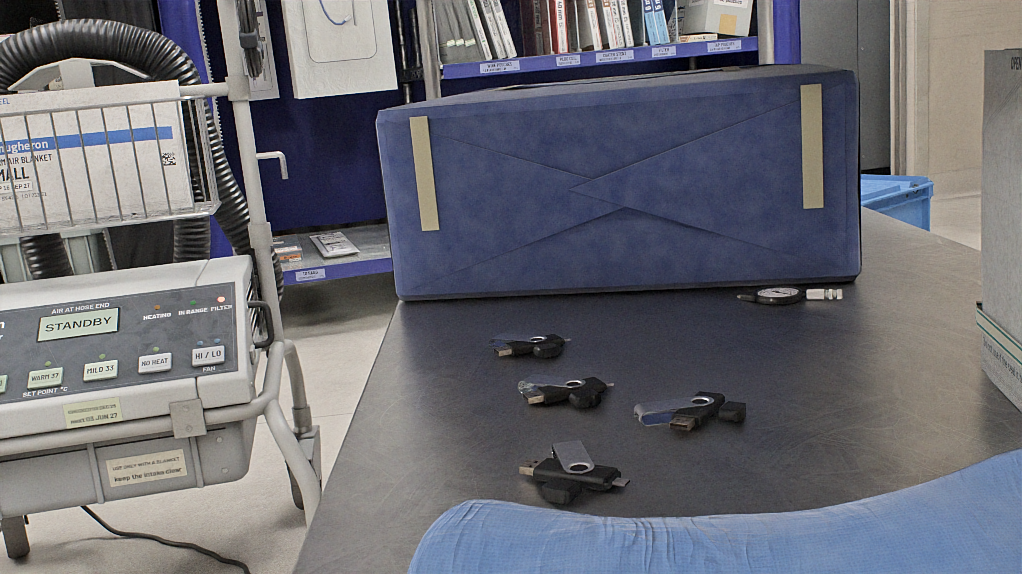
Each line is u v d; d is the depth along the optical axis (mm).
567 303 941
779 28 2647
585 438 603
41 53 1321
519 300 970
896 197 2080
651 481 535
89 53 1343
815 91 874
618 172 922
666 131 909
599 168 929
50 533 1540
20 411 1088
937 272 930
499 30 2580
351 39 2502
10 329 1159
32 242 1372
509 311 931
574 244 951
